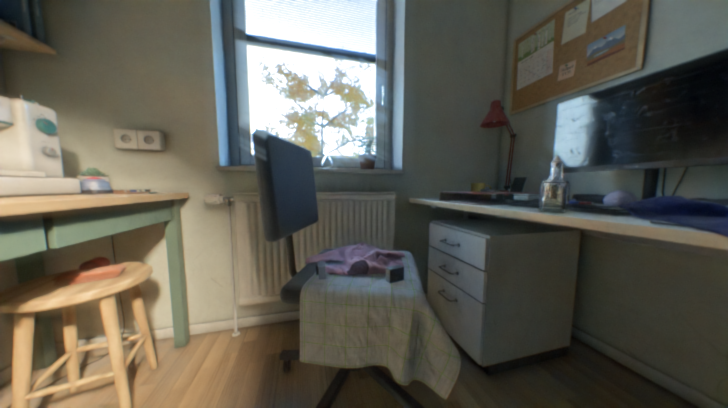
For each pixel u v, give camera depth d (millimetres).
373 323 623
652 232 408
